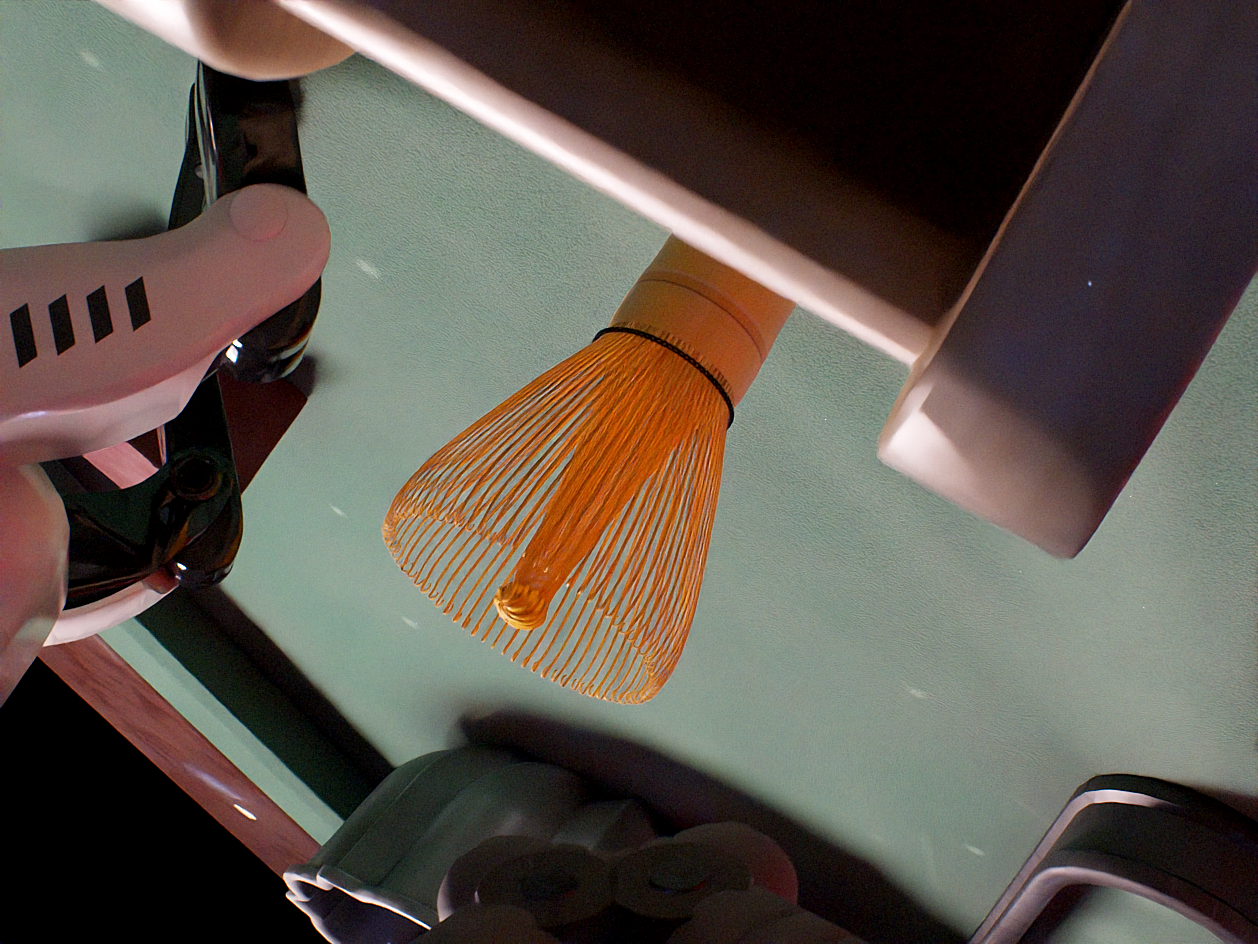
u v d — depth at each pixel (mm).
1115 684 560
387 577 817
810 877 850
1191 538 478
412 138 518
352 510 774
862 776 721
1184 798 587
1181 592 500
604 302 536
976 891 758
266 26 155
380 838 866
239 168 361
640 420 414
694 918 228
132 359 341
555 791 856
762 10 183
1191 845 583
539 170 499
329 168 556
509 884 237
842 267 142
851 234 142
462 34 144
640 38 168
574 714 835
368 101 514
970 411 134
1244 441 434
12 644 394
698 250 440
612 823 838
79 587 482
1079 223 128
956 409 134
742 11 181
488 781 864
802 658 662
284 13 157
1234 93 124
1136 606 518
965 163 176
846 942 221
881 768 705
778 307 444
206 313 347
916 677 627
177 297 346
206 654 984
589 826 840
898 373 488
